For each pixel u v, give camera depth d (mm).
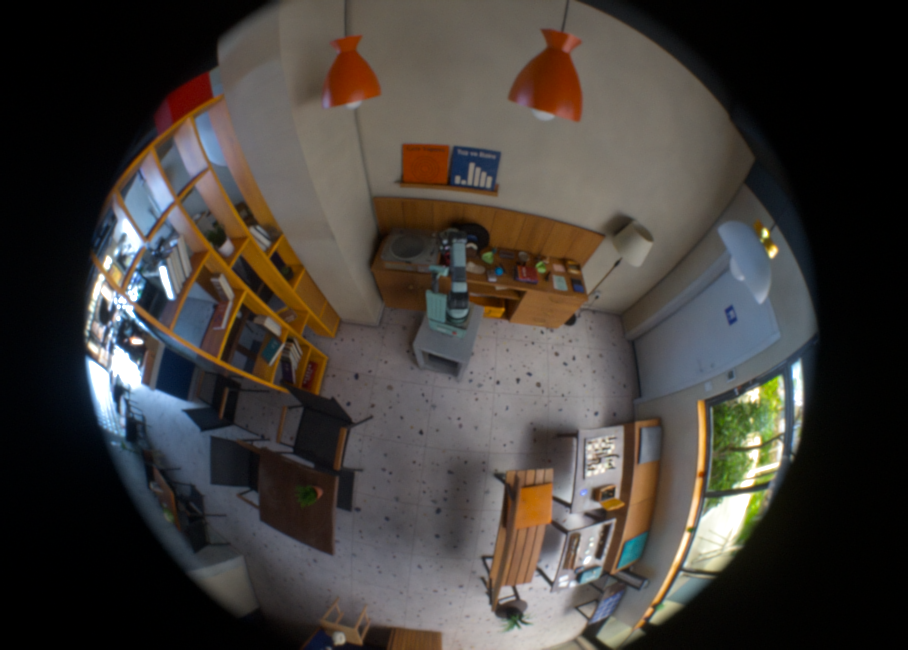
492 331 2473
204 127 509
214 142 711
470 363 2297
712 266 1101
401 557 1324
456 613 925
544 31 201
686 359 1526
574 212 1523
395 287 2022
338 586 979
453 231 1282
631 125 745
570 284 1863
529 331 2500
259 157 674
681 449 1167
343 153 1048
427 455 1863
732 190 585
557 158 1161
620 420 2039
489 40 520
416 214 1759
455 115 1011
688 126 478
